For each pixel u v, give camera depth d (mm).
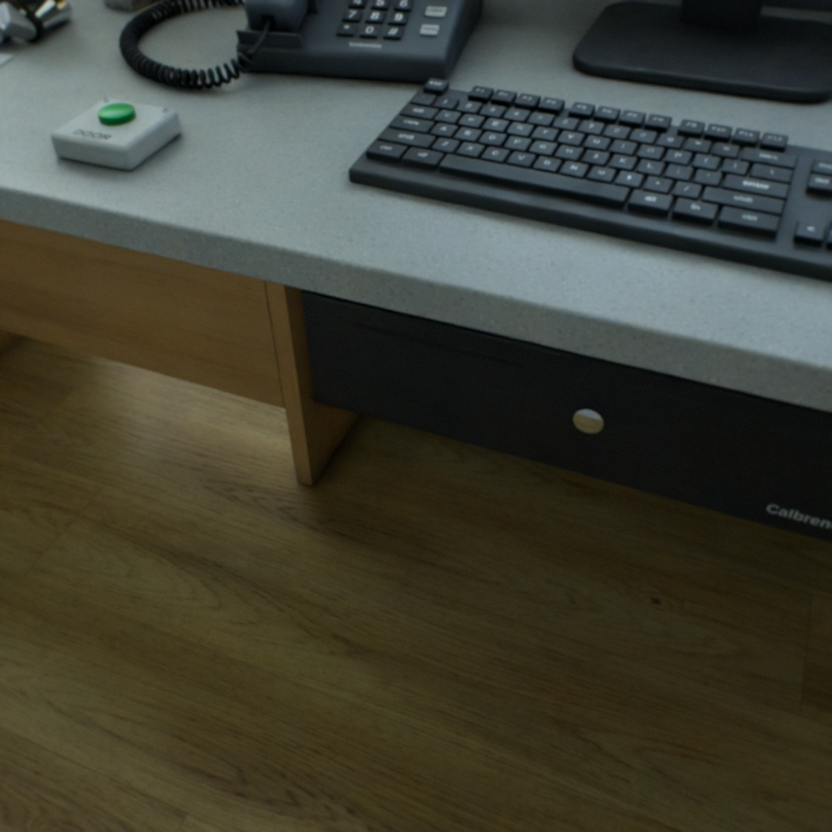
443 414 602
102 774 1067
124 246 616
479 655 1176
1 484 1428
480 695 1133
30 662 1184
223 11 890
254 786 1052
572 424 561
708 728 1093
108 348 1385
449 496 1386
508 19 854
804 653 1167
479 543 1316
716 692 1129
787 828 1002
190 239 585
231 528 1348
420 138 626
